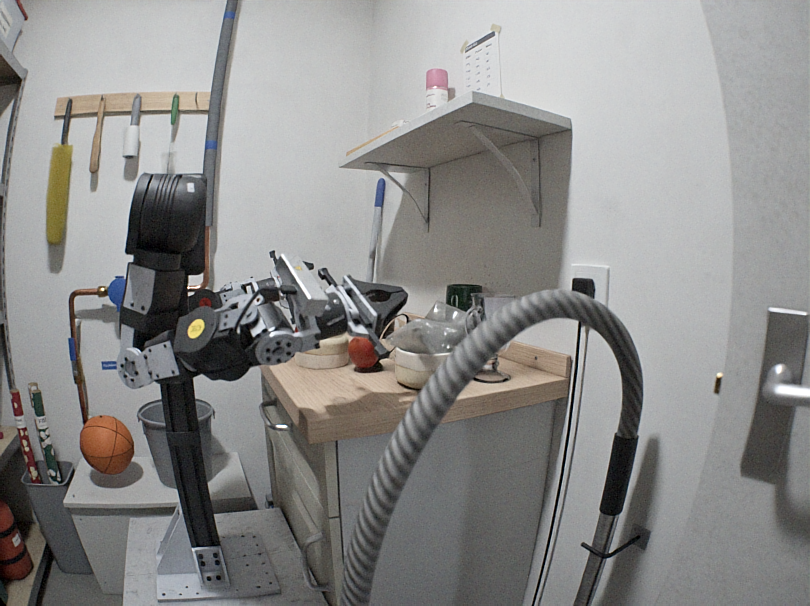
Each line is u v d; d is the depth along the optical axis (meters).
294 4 1.414
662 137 0.573
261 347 0.496
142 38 1.180
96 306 1.232
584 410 0.743
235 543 0.832
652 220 0.608
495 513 0.770
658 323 0.606
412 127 0.816
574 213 0.757
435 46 1.149
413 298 1.318
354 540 0.392
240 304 0.521
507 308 0.445
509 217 0.922
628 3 0.573
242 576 0.720
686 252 0.556
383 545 0.667
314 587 0.651
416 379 0.693
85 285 1.208
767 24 0.245
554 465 0.806
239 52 1.356
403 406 0.626
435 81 1.028
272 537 0.891
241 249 1.451
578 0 0.671
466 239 1.067
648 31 0.553
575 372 0.734
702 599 0.311
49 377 1.156
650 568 0.568
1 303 1.040
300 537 0.859
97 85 1.135
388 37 1.430
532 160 0.839
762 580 0.257
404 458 0.395
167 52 1.235
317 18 1.464
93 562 0.962
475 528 0.752
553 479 0.806
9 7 0.716
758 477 0.290
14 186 1.035
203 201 0.535
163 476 1.154
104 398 1.260
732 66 0.292
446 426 0.697
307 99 1.493
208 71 1.317
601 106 0.673
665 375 0.592
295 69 1.458
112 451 1.041
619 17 0.598
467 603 0.774
